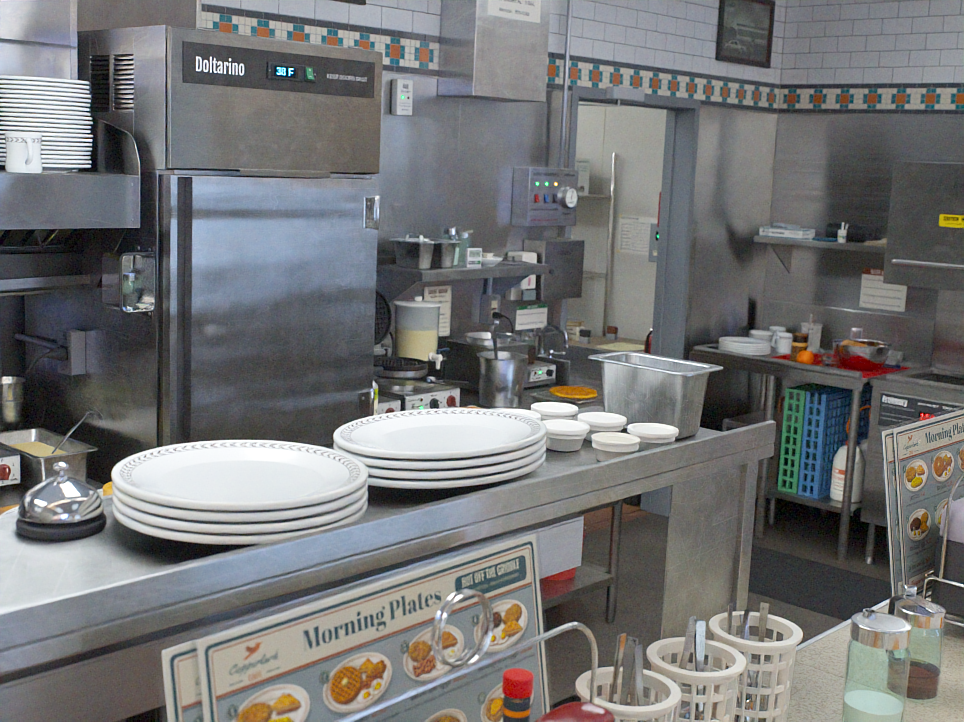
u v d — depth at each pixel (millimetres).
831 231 6295
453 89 4692
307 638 1045
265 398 3367
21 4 3070
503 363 4469
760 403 6697
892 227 5470
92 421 3410
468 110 4890
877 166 6235
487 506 1306
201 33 3064
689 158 6063
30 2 3086
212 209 3158
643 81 5693
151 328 3167
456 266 4716
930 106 6025
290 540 1117
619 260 7383
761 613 1547
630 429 1636
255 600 1094
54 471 3178
